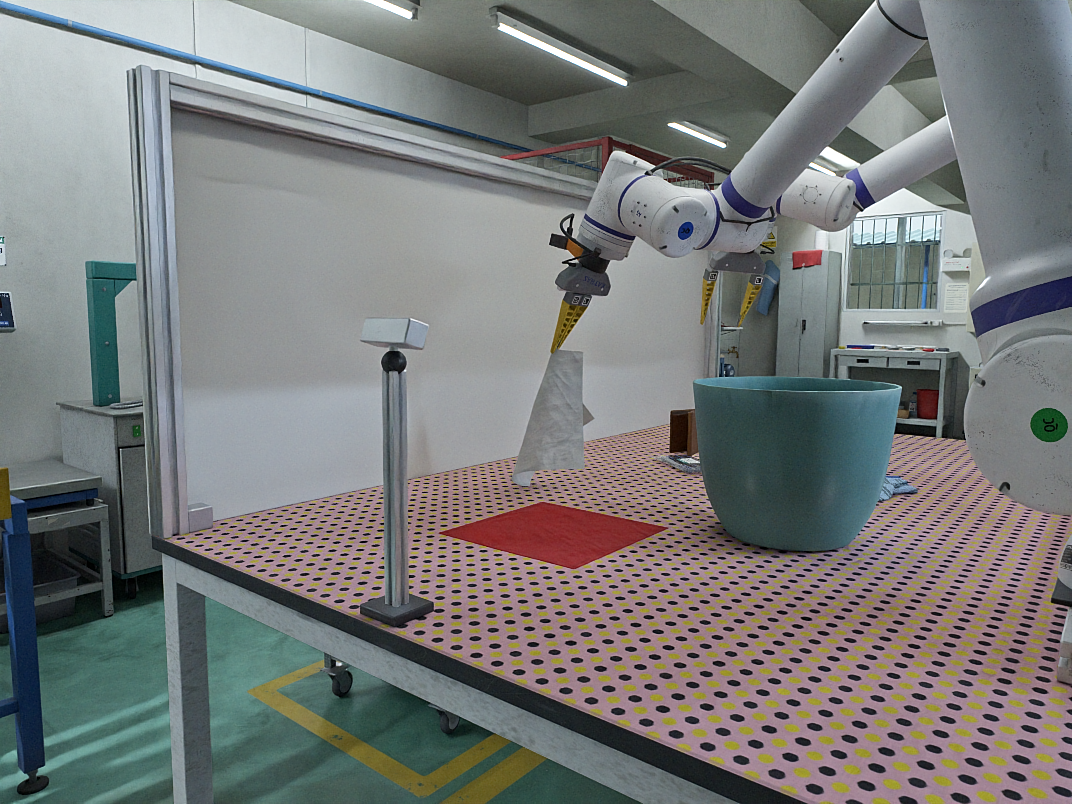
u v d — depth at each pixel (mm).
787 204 1519
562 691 672
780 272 7597
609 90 4891
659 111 4682
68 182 3130
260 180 1239
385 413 817
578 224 1939
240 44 3658
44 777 1779
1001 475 682
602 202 1289
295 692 2214
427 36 4026
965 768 562
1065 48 682
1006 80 690
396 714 2097
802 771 556
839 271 7568
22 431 3070
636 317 2197
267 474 1290
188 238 1153
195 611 1151
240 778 1801
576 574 980
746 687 683
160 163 1080
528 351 1819
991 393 686
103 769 1832
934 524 1237
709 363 2560
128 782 1781
